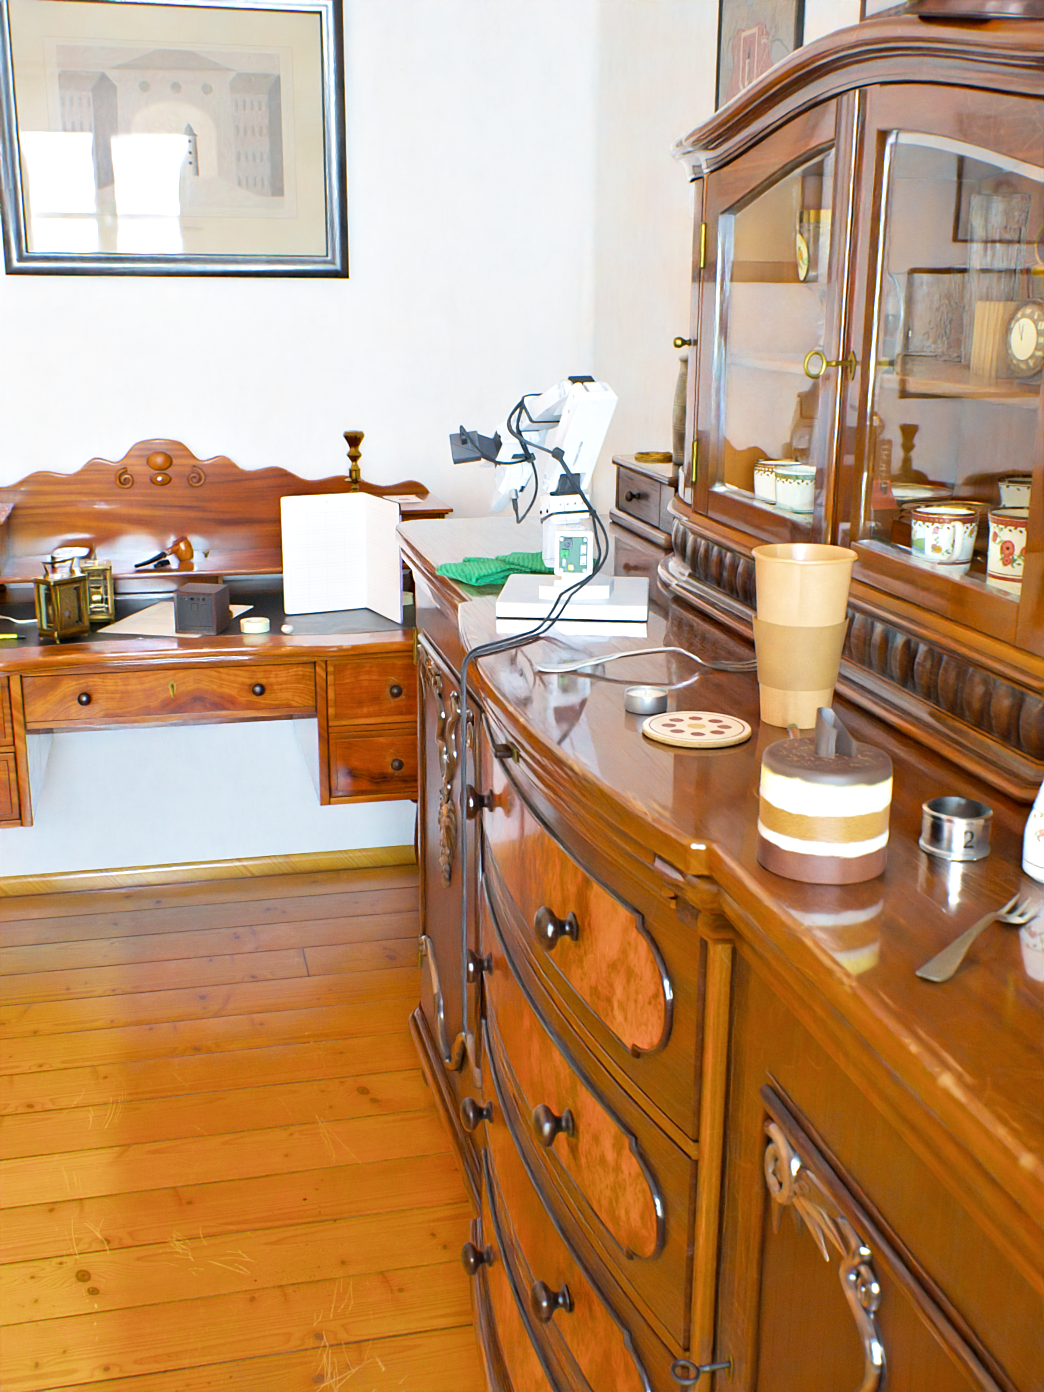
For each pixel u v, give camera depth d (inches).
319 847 147.92
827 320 56.65
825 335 56.90
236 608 123.65
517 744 54.52
